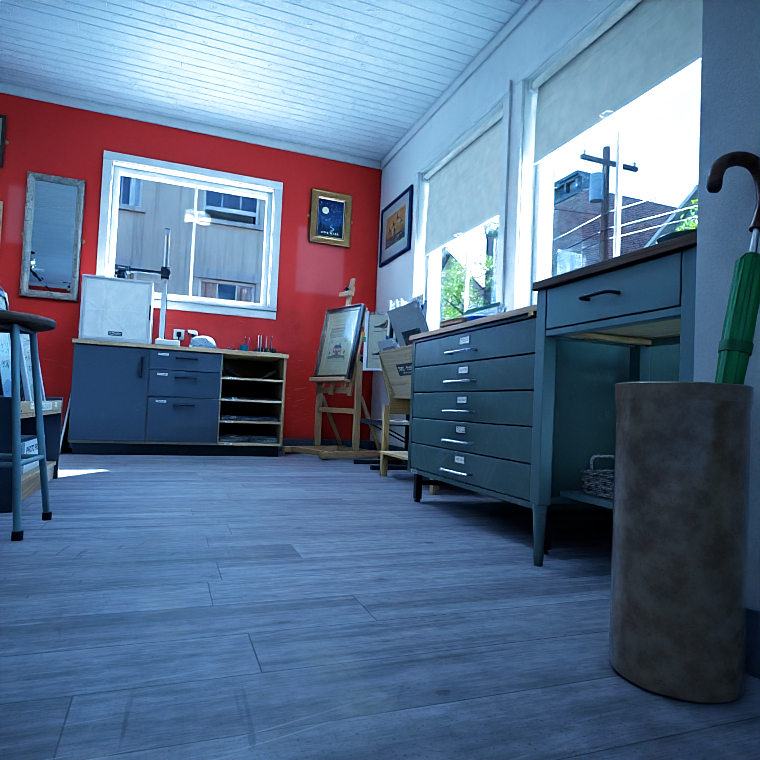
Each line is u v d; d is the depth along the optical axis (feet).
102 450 13.096
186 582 4.253
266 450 14.418
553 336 5.142
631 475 3.007
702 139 3.602
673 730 2.524
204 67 12.996
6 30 11.971
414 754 2.263
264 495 8.382
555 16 9.690
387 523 6.757
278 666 2.965
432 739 2.371
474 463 6.707
